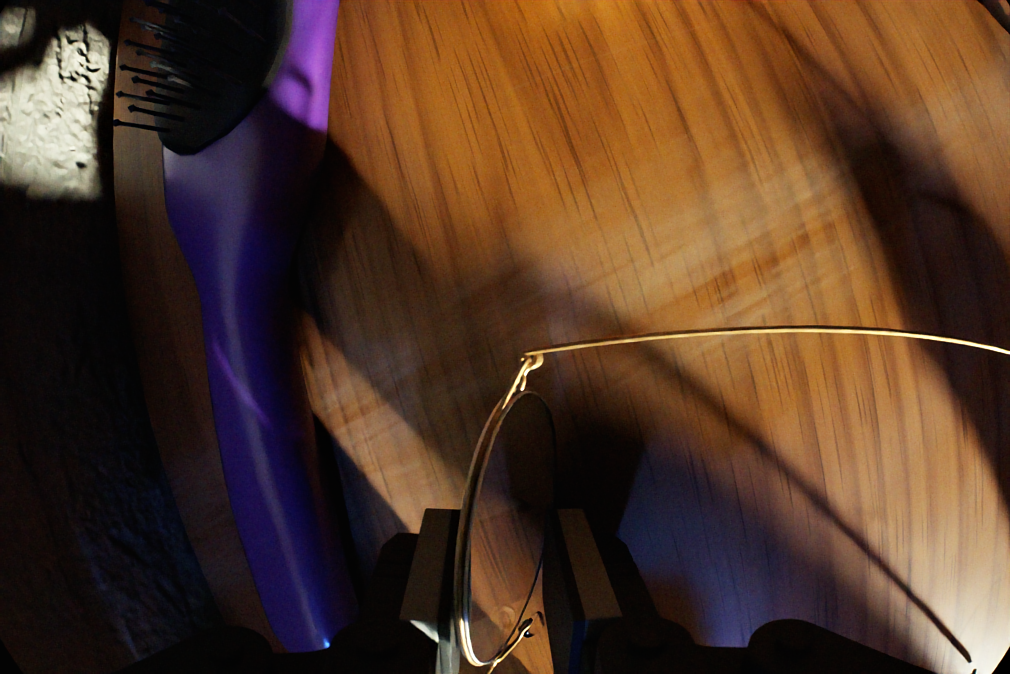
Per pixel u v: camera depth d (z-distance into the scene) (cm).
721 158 9.3
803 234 8.9
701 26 9.2
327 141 11.6
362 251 11.4
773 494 9.2
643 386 9.9
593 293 10.1
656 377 9.8
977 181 7.5
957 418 7.9
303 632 10.4
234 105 9.9
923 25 7.5
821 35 8.4
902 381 8.4
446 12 10.7
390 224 11.2
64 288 13.0
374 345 11.4
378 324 11.4
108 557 11.7
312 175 10.7
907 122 8.0
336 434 11.8
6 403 9.8
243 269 10.4
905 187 8.1
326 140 10.8
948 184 7.8
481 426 10.8
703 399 9.6
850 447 8.7
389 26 11.1
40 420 11.0
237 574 13.3
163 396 13.7
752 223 9.2
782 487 9.2
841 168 8.6
